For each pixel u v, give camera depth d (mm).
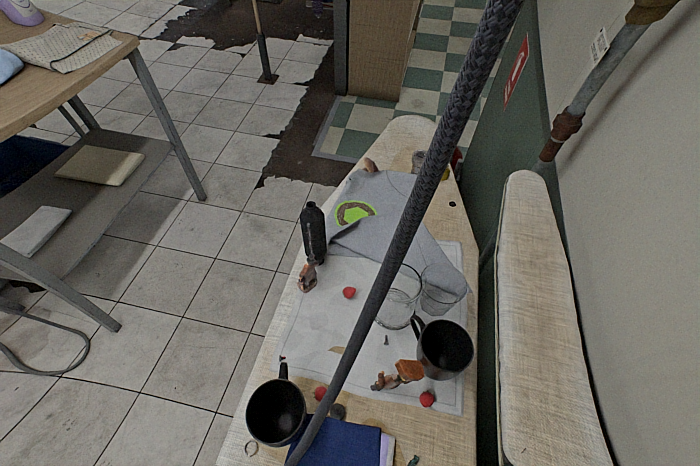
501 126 1431
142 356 1571
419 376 567
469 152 2070
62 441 1405
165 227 1989
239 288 1767
